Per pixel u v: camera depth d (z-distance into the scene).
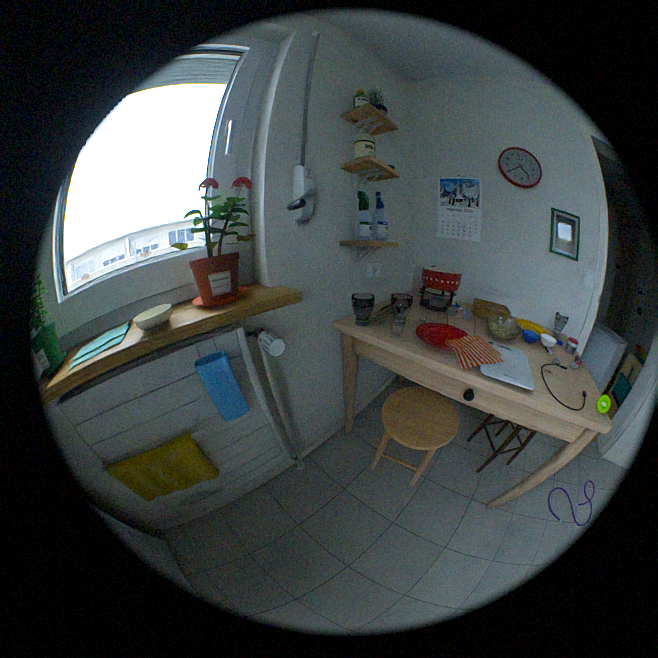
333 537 0.431
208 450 0.365
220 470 0.400
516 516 0.296
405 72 0.404
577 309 0.492
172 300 0.378
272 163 0.362
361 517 0.530
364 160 0.453
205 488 0.350
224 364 0.344
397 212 0.859
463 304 0.939
